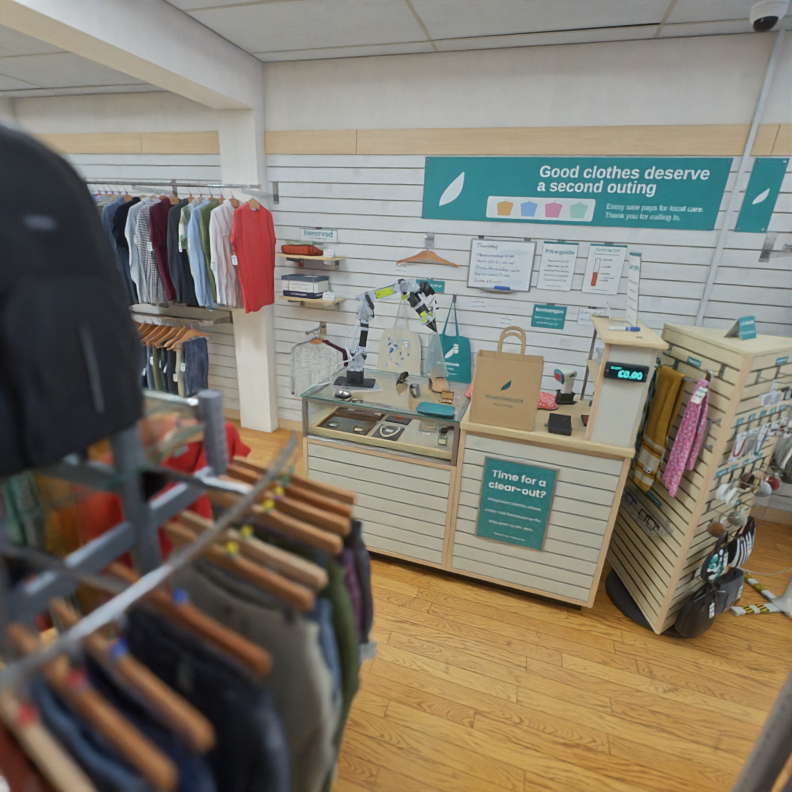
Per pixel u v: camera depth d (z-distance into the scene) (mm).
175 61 2390
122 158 3616
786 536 2839
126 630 767
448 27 2403
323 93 3008
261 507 909
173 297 3267
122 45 2098
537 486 1971
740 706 1767
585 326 2955
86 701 531
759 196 2465
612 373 1719
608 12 2166
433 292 2211
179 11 2367
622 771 1528
